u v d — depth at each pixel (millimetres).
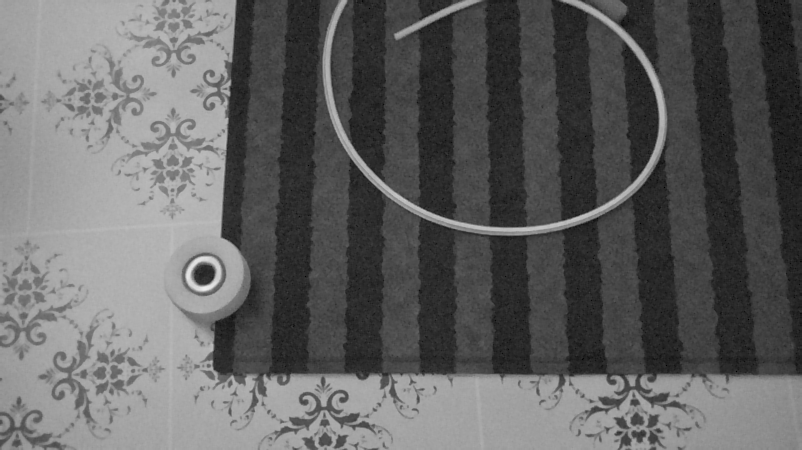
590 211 679
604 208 675
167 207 694
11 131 715
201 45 731
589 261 669
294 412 649
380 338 658
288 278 672
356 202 687
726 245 669
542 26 722
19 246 689
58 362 664
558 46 717
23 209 697
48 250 688
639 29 719
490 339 655
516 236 676
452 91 709
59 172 705
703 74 707
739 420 639
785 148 689
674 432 638
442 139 699
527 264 670
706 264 666
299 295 668
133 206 695
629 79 708
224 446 644
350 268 673
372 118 705
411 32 721
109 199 698
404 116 705
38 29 739
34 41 737
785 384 645
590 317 658
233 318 665
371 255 675
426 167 693
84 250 687
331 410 649
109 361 663
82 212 695
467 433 642
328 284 670
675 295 660
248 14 733
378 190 689
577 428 641
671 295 660
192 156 705
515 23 724
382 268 672
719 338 651
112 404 655
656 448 635
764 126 694
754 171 684
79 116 717
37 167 706
